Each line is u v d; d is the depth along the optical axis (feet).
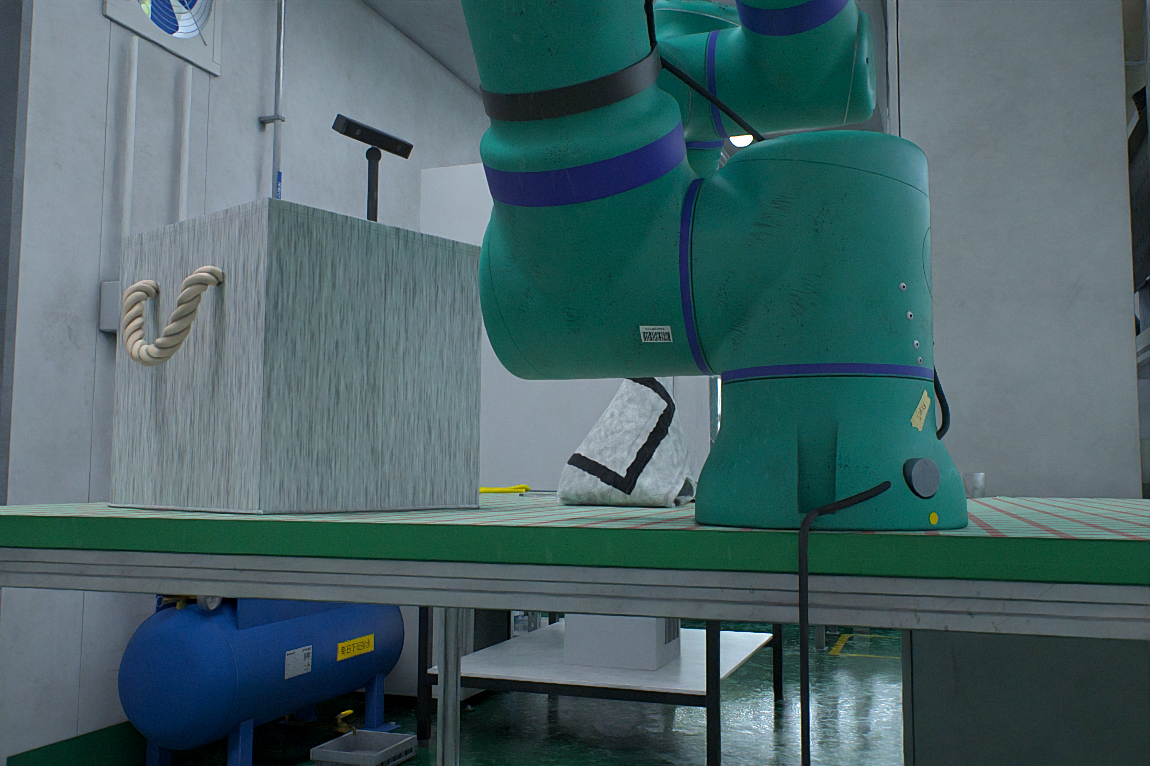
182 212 9.925
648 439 3.883
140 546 2.794
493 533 2.497
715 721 9.350
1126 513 3.556
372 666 10.535
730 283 2.510
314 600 2.663
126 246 3.592
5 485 8.142
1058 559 2.127
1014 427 6.475
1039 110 6.585
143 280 3.419
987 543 2.170
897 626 2.239
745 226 2.511
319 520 2.689
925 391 2.478
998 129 6.657
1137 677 6.138
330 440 3.181
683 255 2.548
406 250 3.453
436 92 15.216
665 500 3.772
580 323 2.674
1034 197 6.551
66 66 8.812
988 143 6.670
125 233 9.232
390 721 11.380
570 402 10.028
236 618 8.851
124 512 3.139
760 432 2.459
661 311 2.588
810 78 3.027
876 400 2.397
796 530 2.343
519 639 12.229
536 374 2.875
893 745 10.504
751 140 18.075
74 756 8.695
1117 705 6.160
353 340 3.267
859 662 15.121
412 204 14.446
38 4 8.558
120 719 9.196
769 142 2.522
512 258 2.709
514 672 10.211
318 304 3.174
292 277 3.108
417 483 3.435
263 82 11.351
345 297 3.252
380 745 10.082
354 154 13.060
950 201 6.717
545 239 2.587
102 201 9.152
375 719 10.657
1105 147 6.440
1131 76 8.429
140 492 3.412
